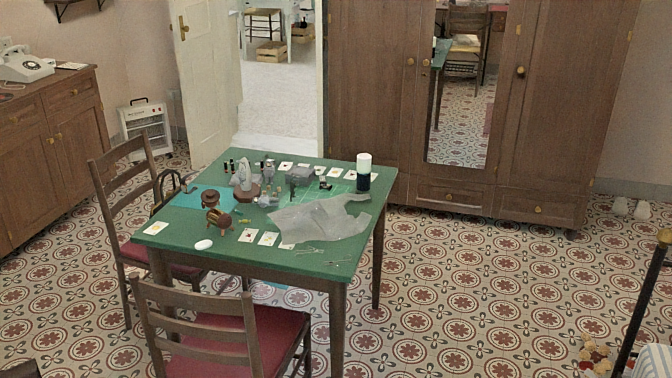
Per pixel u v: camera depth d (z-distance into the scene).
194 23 3.664
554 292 2.789
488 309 2.679
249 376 1.729
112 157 2.275
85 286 2.850
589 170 2.931
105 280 2.893
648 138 3.438
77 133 3.271
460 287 2.828
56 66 3.289
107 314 2.661
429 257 3.059
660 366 1.656
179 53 3.586
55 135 3.099
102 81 4.094
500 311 2.666
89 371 2.347
